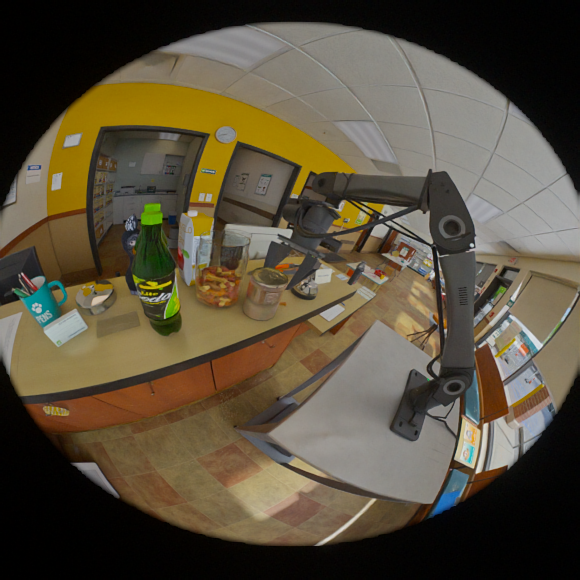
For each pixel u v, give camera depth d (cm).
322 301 49.5
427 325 282.7
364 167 258.7
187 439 49.6
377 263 626.5
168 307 19.3
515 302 107.4
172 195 325.0
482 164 52.1
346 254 566.2
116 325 19.1
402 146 116.1
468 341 13.5
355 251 680.1
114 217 239.7
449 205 13.0
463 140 43.0
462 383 12.2
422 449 10.1
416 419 16.1
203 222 28.9
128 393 28.5
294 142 181.8
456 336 15.0
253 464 47.3
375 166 228.3
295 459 56.2
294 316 39.7
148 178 270.3
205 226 29.7
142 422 44.2
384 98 44.8
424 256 841.2
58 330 7.8
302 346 157.0
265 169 290.5
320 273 58.1
